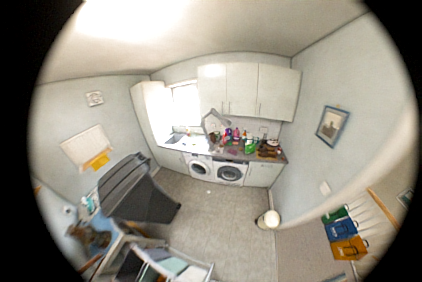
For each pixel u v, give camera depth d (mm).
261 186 1617
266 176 1331
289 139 1089
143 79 1176
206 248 698
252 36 524
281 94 876
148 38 344
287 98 877
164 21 240
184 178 1856
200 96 1120
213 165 1475
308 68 522
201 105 1190
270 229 876
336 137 330
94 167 420
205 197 1484
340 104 283
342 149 284
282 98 898
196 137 1717
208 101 1140
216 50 889
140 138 1426
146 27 224
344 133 272
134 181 501
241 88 966
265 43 606
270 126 1441
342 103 265
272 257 503
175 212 1101
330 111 375
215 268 457
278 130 1439
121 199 347
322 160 459
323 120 460
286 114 986
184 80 1304
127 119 1070
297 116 887
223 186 1714
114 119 817
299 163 787
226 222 1070
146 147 1603
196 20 312
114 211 263
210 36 553
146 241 419
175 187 1617
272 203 1189
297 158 843
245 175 1457
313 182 508
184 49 744
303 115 760
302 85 697
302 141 780
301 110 791
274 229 818
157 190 768
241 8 213
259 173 1320
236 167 1397
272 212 880
